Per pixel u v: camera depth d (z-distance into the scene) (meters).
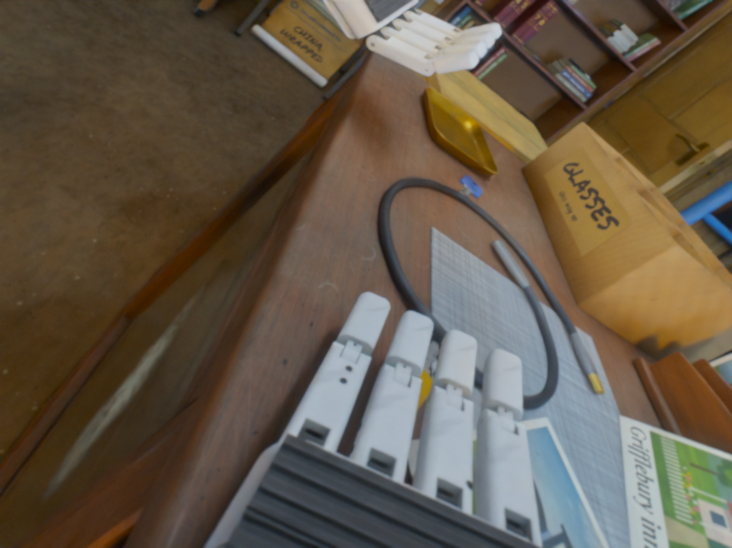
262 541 0.083
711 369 0.388
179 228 1.132
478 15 2.523
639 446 0.299
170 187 1.203
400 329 0.189
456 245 0.341
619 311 0.422
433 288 0.281
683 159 1.995
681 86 2.396
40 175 0.991
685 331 0.438
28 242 0.881
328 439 0.129
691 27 2.254
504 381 0.182
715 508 0.264
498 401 0.172
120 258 0.979
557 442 0.241
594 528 0.215
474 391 0.239
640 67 2.345
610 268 0.418
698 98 2.220
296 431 0.127
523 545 0.107
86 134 1.145
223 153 1.438
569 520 0.209
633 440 0.303
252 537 0.083
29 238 0.887
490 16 2.351
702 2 2.262
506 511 0.130
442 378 0.173
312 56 2.288
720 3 2.207
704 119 2.097
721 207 3.101
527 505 0.133
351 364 0.161
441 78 0.786
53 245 0.907
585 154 0.550
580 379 0.324
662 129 2.248
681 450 0.301
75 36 1.366
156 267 1.019
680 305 0.421
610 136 2.554
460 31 0.395
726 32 2.436
